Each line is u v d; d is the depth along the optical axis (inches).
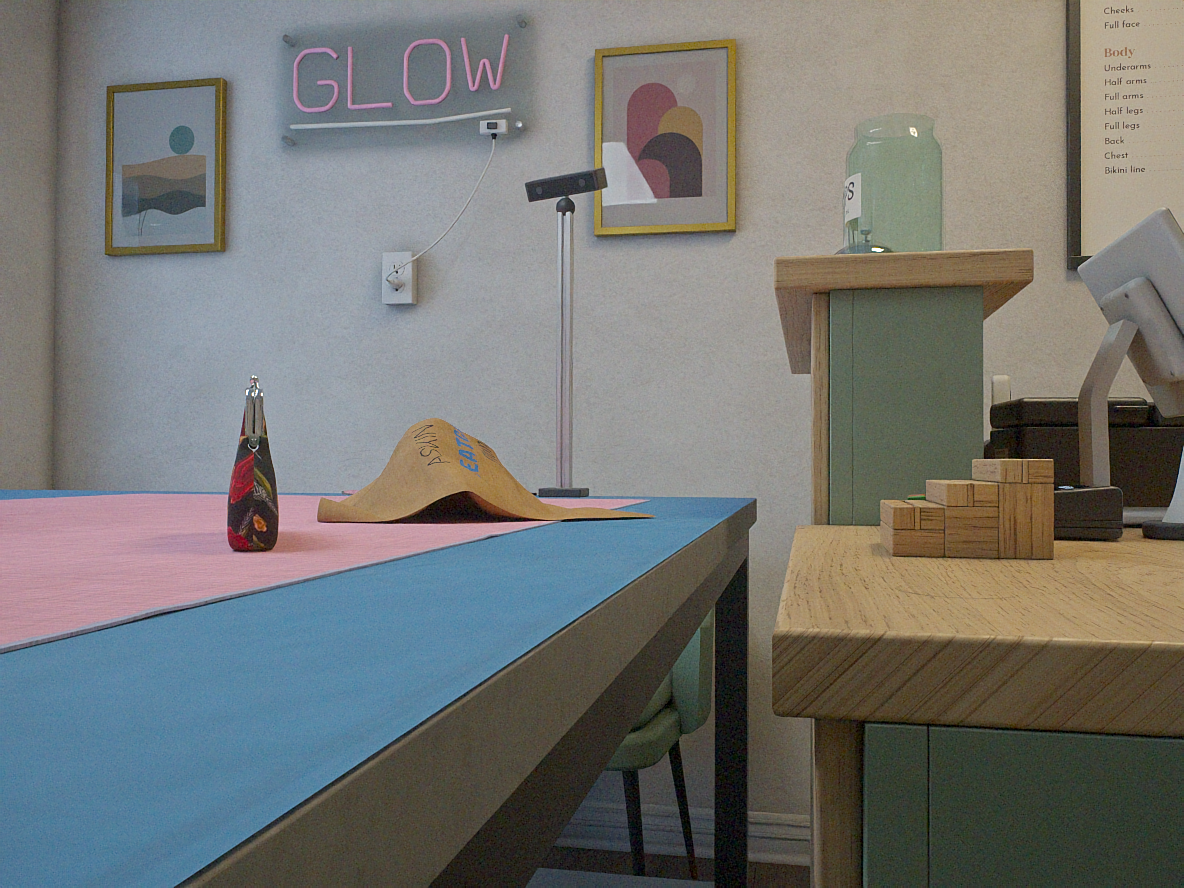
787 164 85.84
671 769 80.00
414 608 13.68
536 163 90.08
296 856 5.85
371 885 6.85
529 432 89.78
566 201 57.76
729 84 86.01
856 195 37.73
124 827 5.48
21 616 12.44
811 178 85.43
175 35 97.20
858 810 13.98
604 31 89.09
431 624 12.35
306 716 7.88
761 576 85.67
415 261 91.53
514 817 11.61
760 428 85.89
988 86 82.82
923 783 13.34
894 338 36.34
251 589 15.18
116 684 8.97
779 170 85.96
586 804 87.96
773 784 85.18
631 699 19.27
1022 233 82.12
